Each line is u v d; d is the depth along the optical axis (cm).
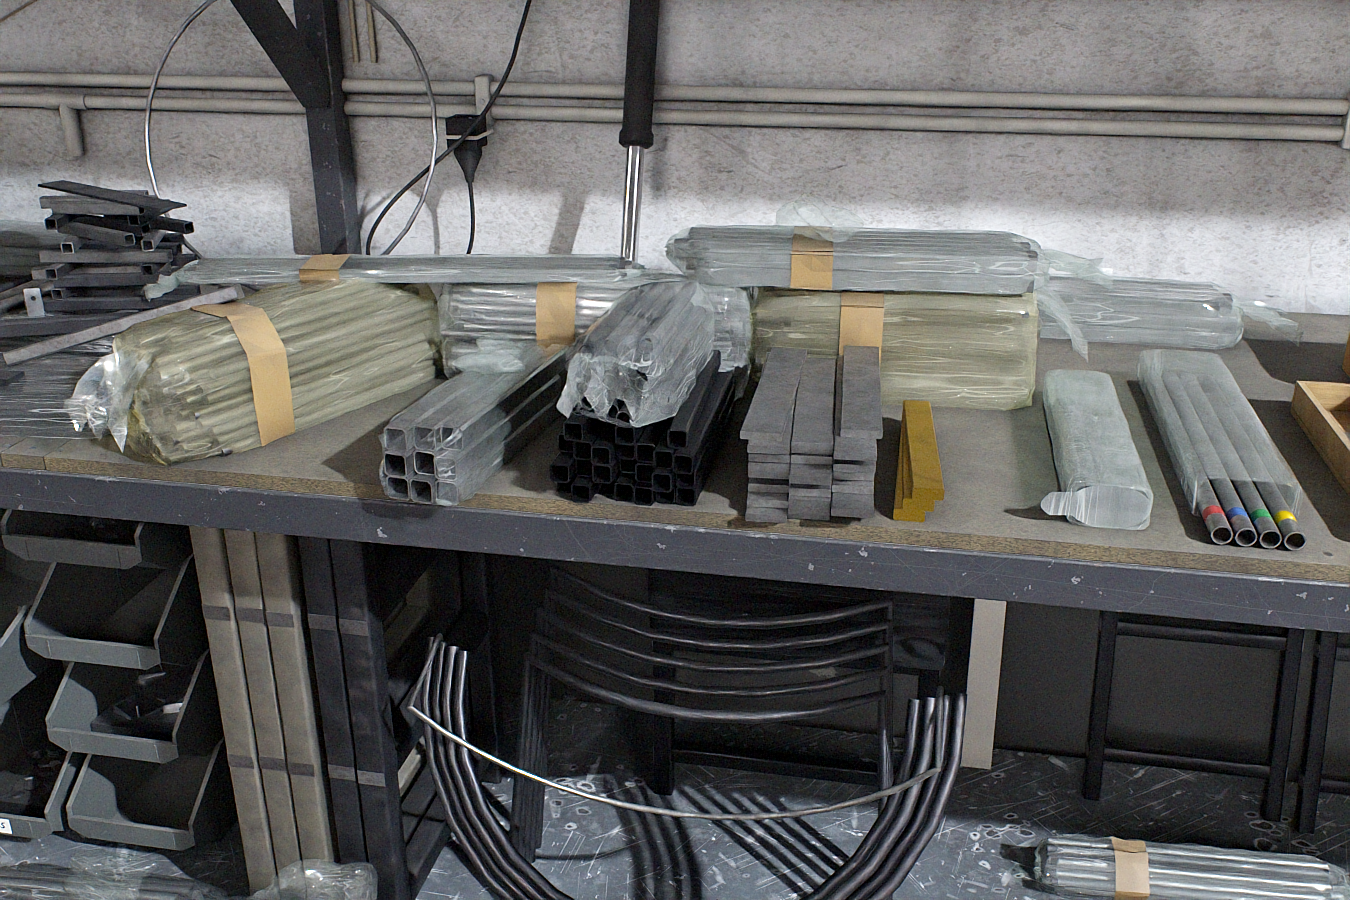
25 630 178.5
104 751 184.2
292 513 133.1
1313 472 132.0
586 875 189.7
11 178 221.1
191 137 211.4
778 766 200.5
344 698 158.6
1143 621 200.1
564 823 200.6
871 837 145.7
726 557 124.9
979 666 209.3
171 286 181.7
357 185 208.7
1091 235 188.6
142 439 141.6
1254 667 209.7
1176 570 116.2
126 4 204.8
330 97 197.6
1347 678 207.2
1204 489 123.2
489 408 129.5
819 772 199.4
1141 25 176.5
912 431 133.4
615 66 193.0
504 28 194.2
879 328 147.2
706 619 174.6
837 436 121.3
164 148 213.1
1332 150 177.7
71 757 193.9
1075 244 189.5
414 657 185.3
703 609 191.9
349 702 158.2
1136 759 202.4
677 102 193.2
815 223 196.1
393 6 196.3
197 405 134.1
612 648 172.7
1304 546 116.5
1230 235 184.7
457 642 189.2
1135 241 187.6
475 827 154.5
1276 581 114.6
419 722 172.2
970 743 212.3
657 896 185.5
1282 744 197.5
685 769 213.3
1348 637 204.5
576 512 126.6
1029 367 163.3
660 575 191.1
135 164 215.3
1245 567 115.0
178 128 211.2
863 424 121.9
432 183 206.0
